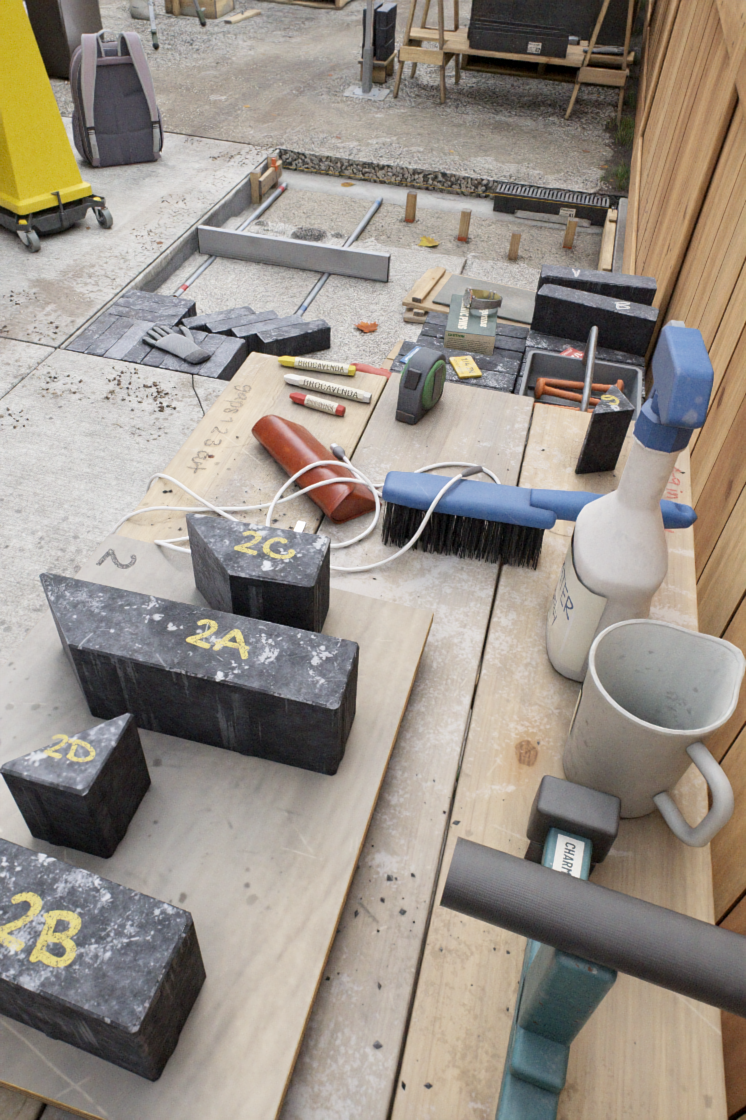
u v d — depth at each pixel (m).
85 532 1.860
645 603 0.604
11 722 0.570
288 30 5.590
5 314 2.568
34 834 0.506
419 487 0.745
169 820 0.522
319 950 0.469
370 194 3.730
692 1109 0.455
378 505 0.795
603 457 0.862
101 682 0.542
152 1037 0.391
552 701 0.651
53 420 2.172
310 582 0.573
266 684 0.506
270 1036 0.436
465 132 4.163
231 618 0.545
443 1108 0.448
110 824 0.490
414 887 0.536
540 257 3.354
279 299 2.919
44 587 0.559
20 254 2.882
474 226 3.559
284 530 0.612
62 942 0.391
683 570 0.771
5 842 0.425
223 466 0.853
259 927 0.477
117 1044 0.390
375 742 0.572
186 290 2.934
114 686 0.539
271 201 3.603
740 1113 0.579
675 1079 0.464
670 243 1.910
